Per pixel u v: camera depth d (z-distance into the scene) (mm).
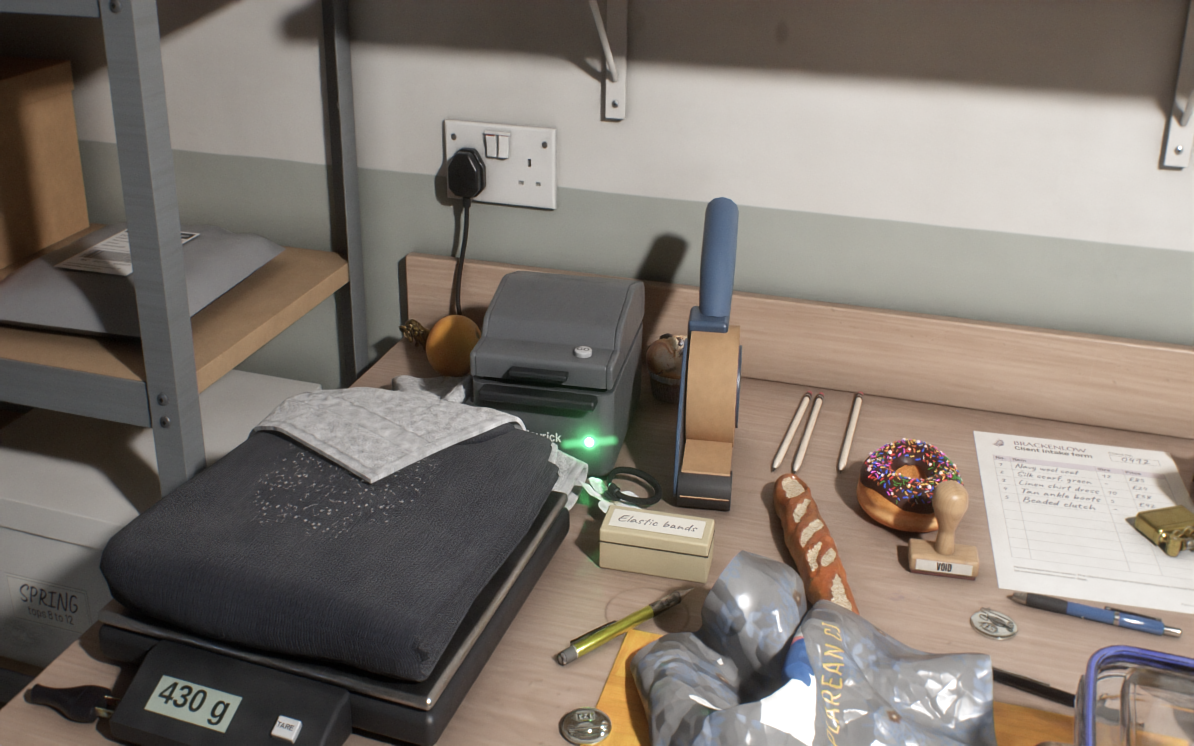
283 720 821
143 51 1078
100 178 1642
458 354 1379
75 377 1219
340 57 1436
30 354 1251
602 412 1170
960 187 1298
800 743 791
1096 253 1277
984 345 1323
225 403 1548
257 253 1455
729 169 1370
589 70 1383
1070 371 1304
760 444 1273
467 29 1412
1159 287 1268
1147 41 1196
